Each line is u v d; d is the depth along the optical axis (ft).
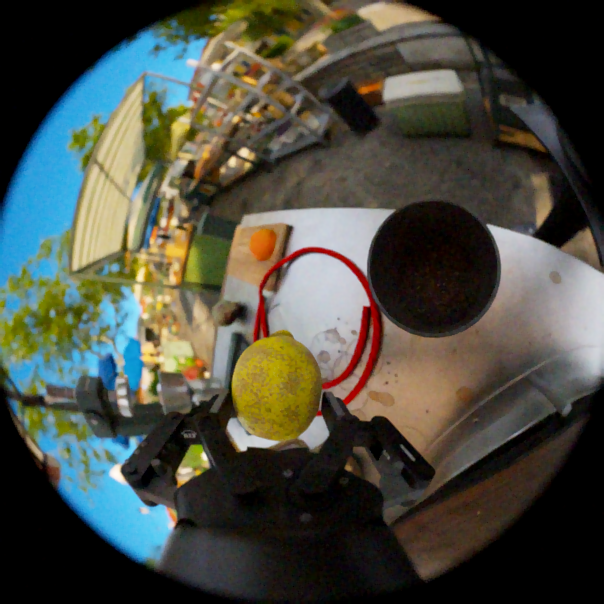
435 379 0.545
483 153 1.860
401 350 0.663
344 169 4.573
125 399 0.693
